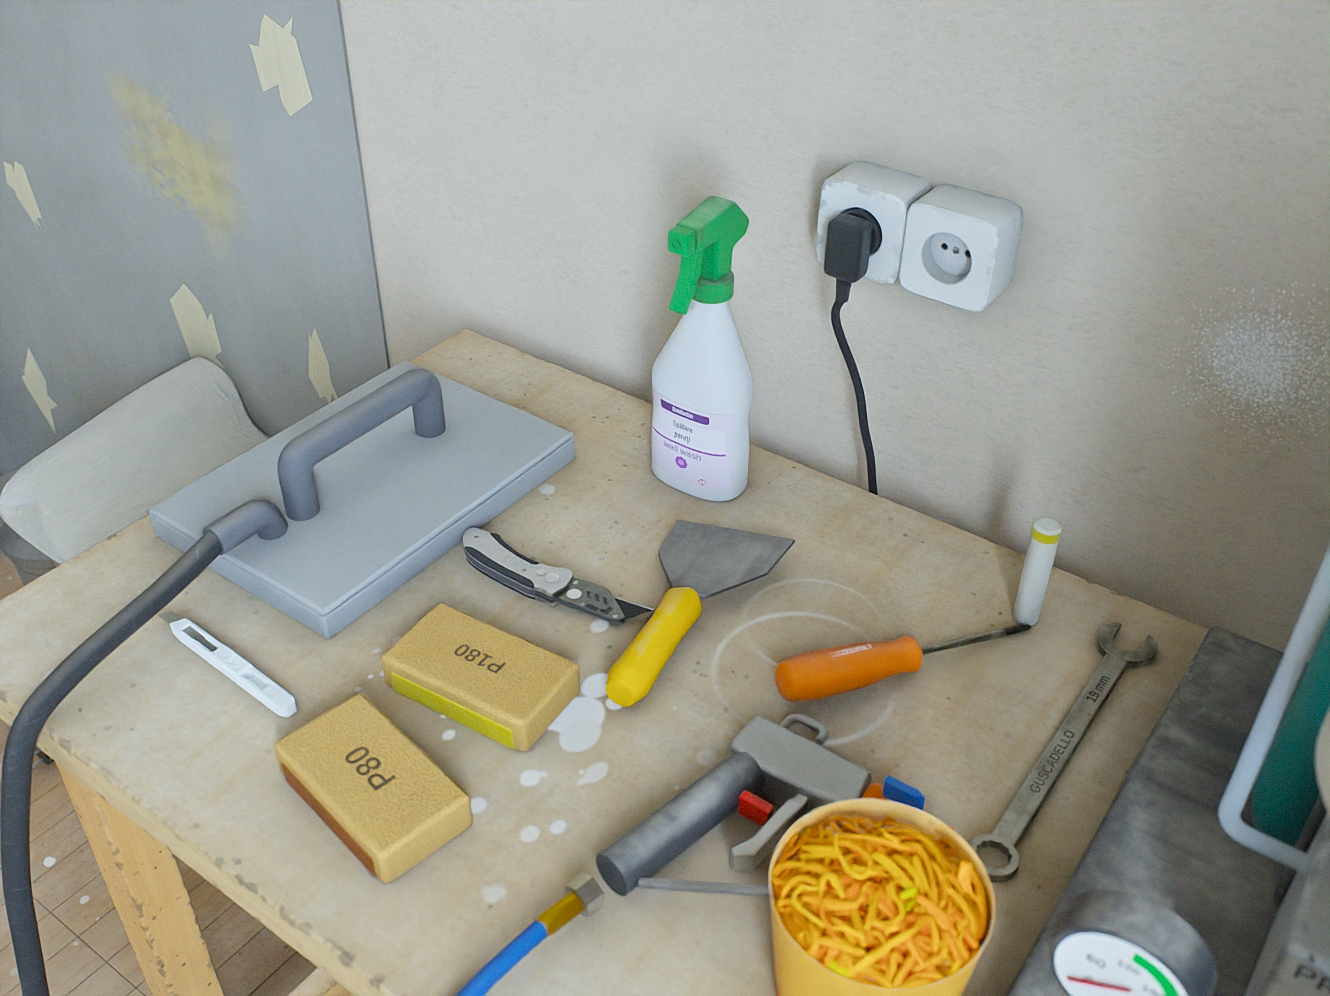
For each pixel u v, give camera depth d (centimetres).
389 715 85.2
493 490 100.8
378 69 123.5
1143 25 79.7
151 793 79.8
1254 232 81.8
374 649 90.2
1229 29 76.9
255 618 92.7
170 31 139.9
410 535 96.0
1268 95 77.4
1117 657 88.9
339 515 97.9
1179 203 83.7
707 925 72.4
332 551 94.5
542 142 115.2
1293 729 67.9
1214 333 86.6
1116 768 81.8
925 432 105.4
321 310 148.8
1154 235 85.8
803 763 78.2
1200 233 83.9
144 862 103.4
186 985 113.6
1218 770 77.6
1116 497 97.5
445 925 72.3
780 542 96.4
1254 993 58.2
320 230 141.3
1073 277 90.8
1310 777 67.7
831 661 84.2
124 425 156.8
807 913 60.7
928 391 103.2
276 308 154.4
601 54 106.3
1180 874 71.5
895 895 60.7
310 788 77.1
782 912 61.8
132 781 80.6
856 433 109.9
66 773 97.2
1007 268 92.0
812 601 94.5
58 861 171.0
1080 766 81.9
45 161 170.7
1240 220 81.9
